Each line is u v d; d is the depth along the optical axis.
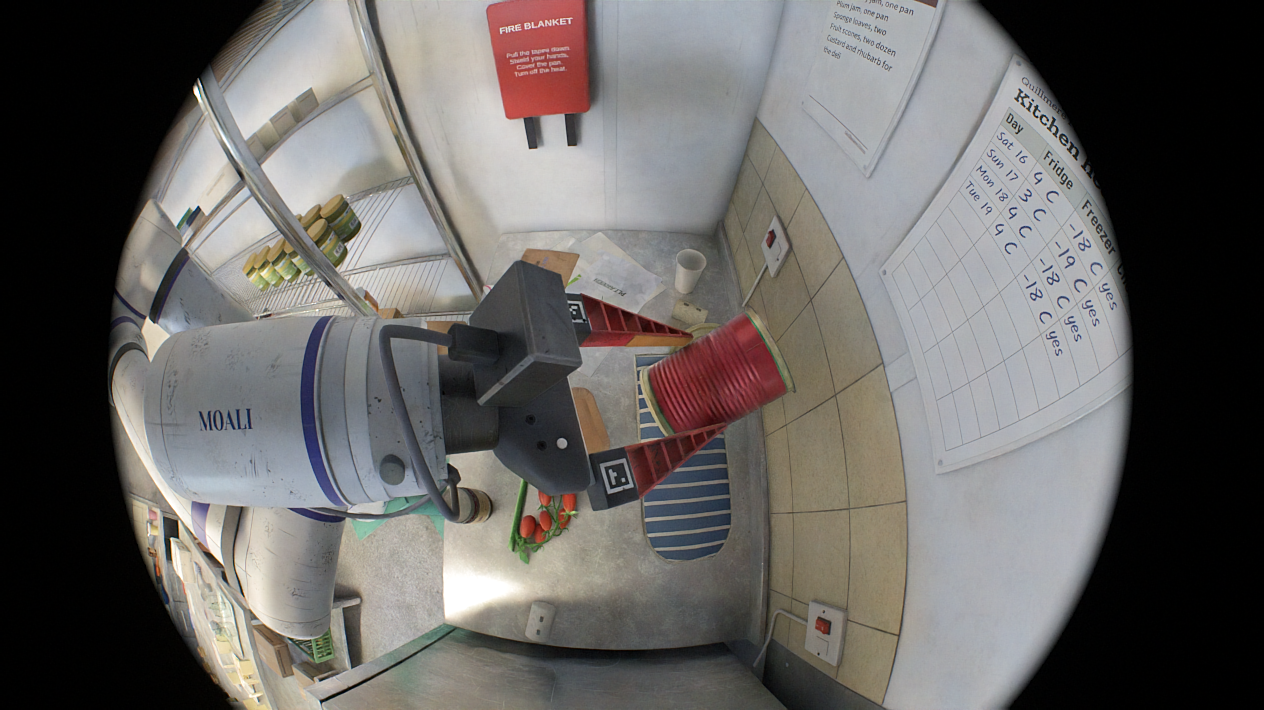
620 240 0.858
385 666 0.247
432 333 0.091
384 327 0.079
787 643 0.346
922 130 0.144
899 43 0.101
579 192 0.754
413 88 0.404
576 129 0.581
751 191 0.607
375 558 1.208
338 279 0.408
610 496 0.175
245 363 0.067
